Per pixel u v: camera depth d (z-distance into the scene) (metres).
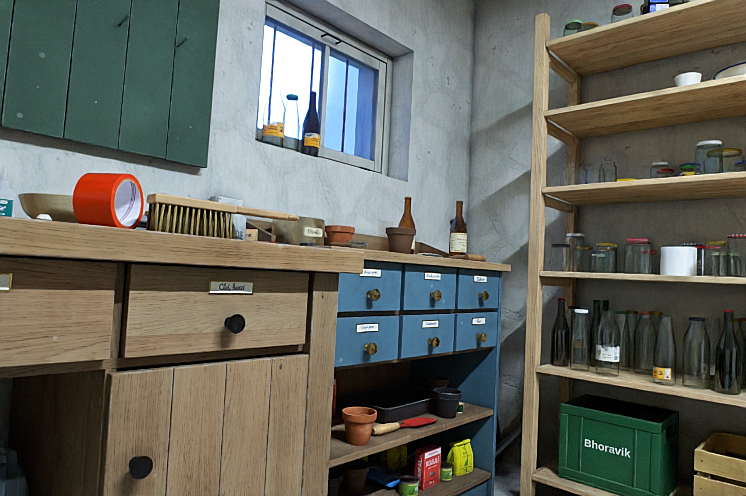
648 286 1.997
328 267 1.018
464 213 2.578
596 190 1.831
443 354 1.718
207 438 0.868
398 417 1.706
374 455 1.944
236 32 1.613
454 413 1.782
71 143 1.264
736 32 1.772
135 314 0.780
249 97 1.649
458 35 2.548
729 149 1.666
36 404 0.999
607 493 1.727
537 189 1.945
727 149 1.669
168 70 1.406
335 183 1.922
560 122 2.018
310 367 1.032
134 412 0.778
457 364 2.065
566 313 2.163
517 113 2.454
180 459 0.832
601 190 1.826
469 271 1.804
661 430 1.648
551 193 1.942
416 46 2.298
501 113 2.517
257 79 1.667
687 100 1.705
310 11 1.975
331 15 2.000
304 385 1.025
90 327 0.733
